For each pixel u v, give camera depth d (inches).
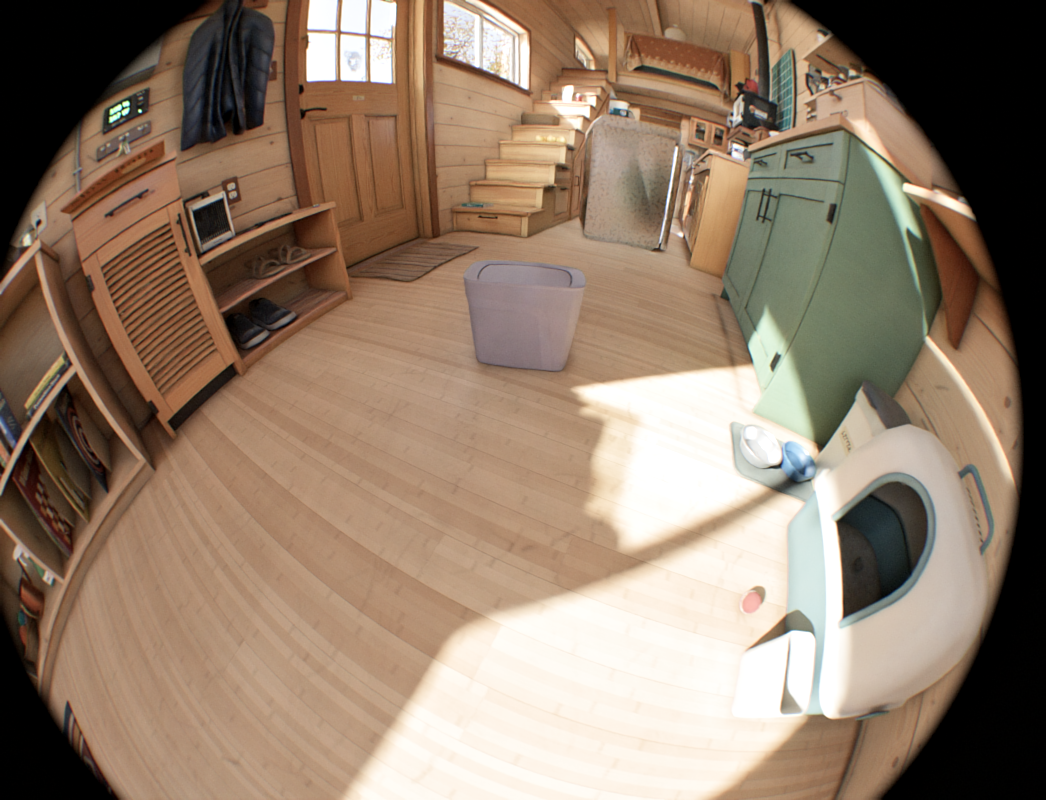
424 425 28.11
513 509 22.57
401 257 63.38
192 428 28.10
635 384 32.38
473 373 33.19
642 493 23.29
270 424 28.34
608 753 11.32
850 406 21.25
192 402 29.44
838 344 18.96
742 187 46.74
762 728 9.87
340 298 46.80
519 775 10.77
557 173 76.61
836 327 18.20
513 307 27.90
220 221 25.63
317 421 28.54
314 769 9.59
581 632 16.66
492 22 42.29
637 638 16.09
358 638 16.05
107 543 15.92
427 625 16.98
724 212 54.21
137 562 15.92
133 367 18.64
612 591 18.32
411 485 23.86
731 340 41.51
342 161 44.99
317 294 47.54
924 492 5.71
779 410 27.59
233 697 11.46
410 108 48.69
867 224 9.72
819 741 6.76
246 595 16.77
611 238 75.91
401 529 21.36
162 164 10.60
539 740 12.27
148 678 9.31
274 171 31.68
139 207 11.21
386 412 29.27
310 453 25.83
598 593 18.29
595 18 52.21
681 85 65.79
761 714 8.91
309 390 31.86
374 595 18.06
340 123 38.36
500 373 33.19
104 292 11.92
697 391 32.02
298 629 15.87
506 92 66.77
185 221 17.67
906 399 14.04
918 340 10.87
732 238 57.70
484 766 11.18
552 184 74.83
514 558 20.08
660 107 99.51
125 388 23.87
